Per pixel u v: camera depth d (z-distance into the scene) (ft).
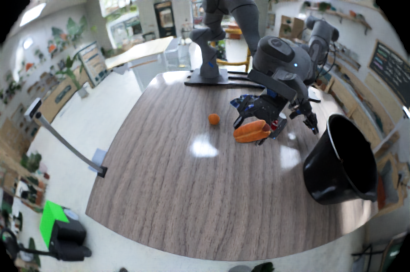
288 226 1.172
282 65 0.880
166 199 1.515
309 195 1.343
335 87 3.621
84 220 3.209
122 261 2.534
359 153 0.947
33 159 3.195
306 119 1.585
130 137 2.141
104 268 2.194
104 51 18.782
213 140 1.988
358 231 1.733
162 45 4.622
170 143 2.005
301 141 1.866
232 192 1.523
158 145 1.998
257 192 1.490
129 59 3.963
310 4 3.242
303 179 1.494
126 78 9.782
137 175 1.717
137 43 18.842
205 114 2.325
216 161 1.784
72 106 8.962
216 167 1.733
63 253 1.181
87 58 7.770
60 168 4.644
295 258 2.288
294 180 1.509
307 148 1.776
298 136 1.930
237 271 2.140
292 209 1.288
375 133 1.554
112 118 6.496
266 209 1.350
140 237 1.219
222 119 2.230
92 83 9.720
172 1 12.054
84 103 8.559
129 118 2.448
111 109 7.070
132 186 1.621
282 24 8.186
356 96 2.352
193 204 1.469
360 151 0.927
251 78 0.877
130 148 2.001
